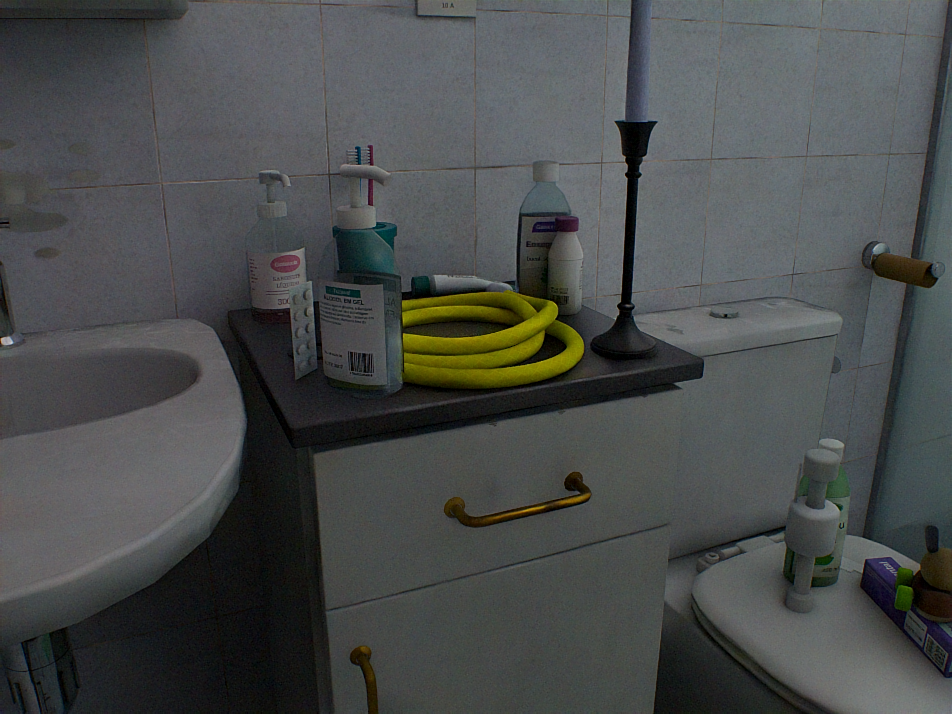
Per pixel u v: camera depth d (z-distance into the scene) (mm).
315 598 734
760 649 973
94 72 856
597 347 819
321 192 997
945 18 1340
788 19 1207
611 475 808
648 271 1236
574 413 766
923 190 1430
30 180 861
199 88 905
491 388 725
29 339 875
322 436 658
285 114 952
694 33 1147
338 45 953
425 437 707
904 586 958
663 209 1214
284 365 788
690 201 1230
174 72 889
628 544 846
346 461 682
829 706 883
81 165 878
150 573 490
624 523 835
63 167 871
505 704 842
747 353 1160
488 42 1027
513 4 1025
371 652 751
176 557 514
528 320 808
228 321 989
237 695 1158
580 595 840
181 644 1098
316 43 942
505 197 1101
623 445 803
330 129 978
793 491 1300
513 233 1122
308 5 926
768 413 1218
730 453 1210
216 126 924
